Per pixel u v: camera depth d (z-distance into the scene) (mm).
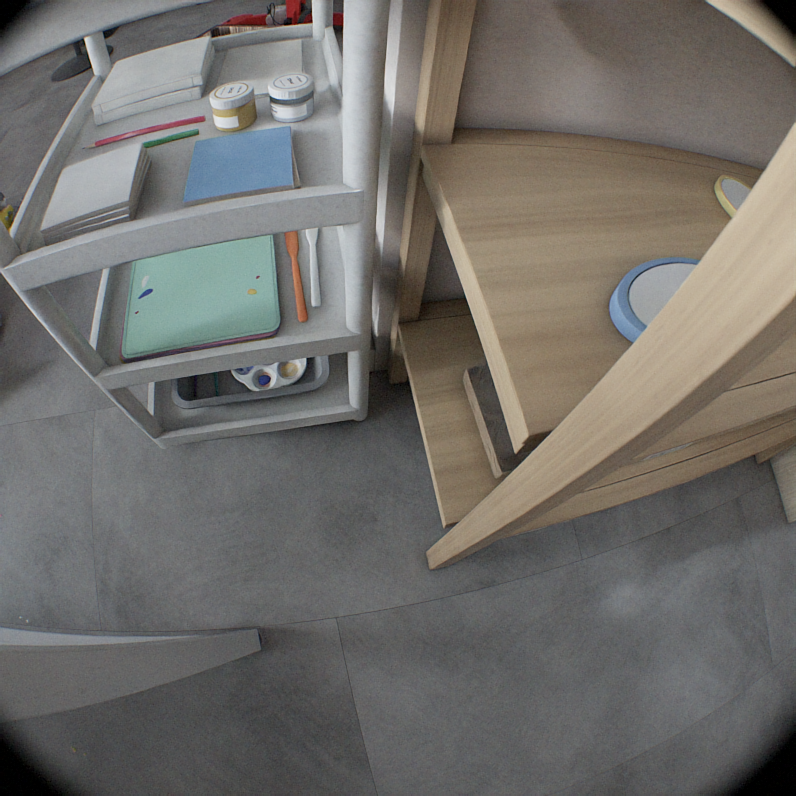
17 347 927
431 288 746
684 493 881
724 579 793
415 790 602
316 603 755
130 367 524
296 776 601
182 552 771
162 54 479
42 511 765
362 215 394
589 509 637
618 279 386
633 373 186
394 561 799
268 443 879
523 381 332
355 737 648
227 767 593
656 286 364
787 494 859
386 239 625
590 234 408
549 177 442
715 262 126
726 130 484
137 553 759
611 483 657
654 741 635
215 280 604
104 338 561
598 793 588
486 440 656
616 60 393
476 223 399
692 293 141
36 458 813
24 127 1417
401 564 797
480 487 644
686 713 658
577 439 244
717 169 516
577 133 495
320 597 761
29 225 363
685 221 440
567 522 846
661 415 171
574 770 617
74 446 836
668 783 581
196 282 601
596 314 365
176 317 575
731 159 538
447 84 385
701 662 710
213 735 621
